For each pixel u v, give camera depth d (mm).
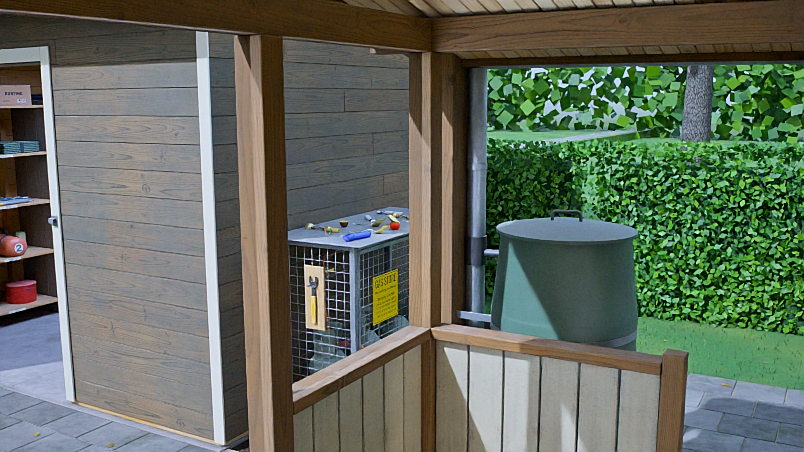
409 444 2862
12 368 5285
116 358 4400
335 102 4707
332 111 4688
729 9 2237
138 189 4113
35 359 5473
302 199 4500
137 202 4131
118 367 4419
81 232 4392
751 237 6079
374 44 2397
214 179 3861
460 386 2872
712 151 6095
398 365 2742
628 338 2963
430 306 2847
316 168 4594
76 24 4171
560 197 6773
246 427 4221
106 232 4287
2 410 4576
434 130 2763
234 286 4051
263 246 2018
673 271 6414
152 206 4079
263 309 2049
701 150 6459
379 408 2650
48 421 4423
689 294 6377
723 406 4612
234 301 4060
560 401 2685
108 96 4126
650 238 6416
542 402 2719
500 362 2777
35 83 6891
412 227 2834
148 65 3949
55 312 6693
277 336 2078
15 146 6207
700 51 2715
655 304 6527
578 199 6678
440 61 2761
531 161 7003
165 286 4118
